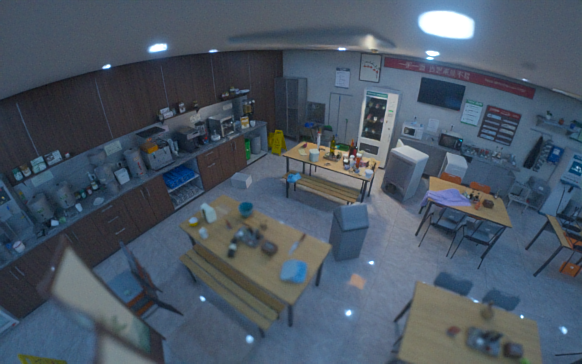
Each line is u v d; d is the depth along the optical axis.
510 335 1.040
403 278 2.435
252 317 1.714
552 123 2.505
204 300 2.230
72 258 0.912
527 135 3.082
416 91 4.173
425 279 2.379
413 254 2.749
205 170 3.837
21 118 1.548
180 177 3.448
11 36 0.178
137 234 2.916
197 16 0.486
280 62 5.602
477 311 1.294
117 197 2.501
